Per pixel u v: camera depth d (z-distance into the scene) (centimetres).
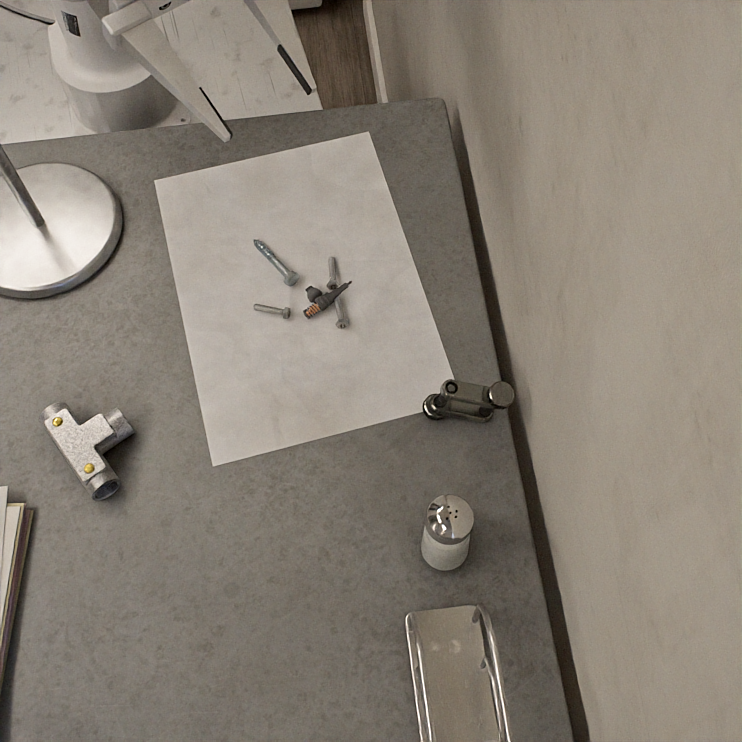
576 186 52.3
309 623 67.8
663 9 36.7
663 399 42.1
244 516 71.5
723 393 35.3
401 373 76.7
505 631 67.3
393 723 64.6
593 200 49.3
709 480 37.7
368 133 88.2
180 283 81.1
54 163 85.8
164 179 86.2
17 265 80.8
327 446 74.0
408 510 71.5
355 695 65.5
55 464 73.8
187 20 111.1
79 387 76.8
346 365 77.2
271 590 68.9
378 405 75.5
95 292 80.9
